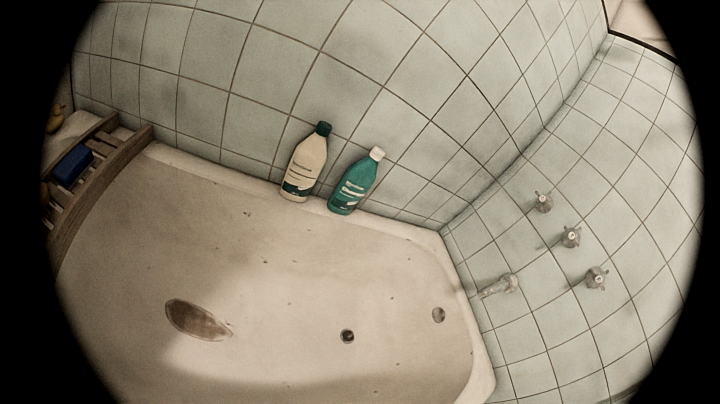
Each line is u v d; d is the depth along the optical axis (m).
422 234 0.702
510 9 0.212
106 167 0.109
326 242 0.572
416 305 0.639
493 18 0.236
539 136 0.491
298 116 0.355
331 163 0.457
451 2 0.220
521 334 0.346
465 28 0.260
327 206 0.507
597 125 0.284
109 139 0.128
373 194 0.562
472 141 0.480
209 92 0.259
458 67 0.325
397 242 0.632
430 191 0.601
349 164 0.469
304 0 0.196
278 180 0.460
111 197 0.203
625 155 0.194
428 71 0.329
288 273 0.636
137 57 0.116
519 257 0.465
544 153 0.467
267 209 0.435
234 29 0.194
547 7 0.179
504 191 0.586
